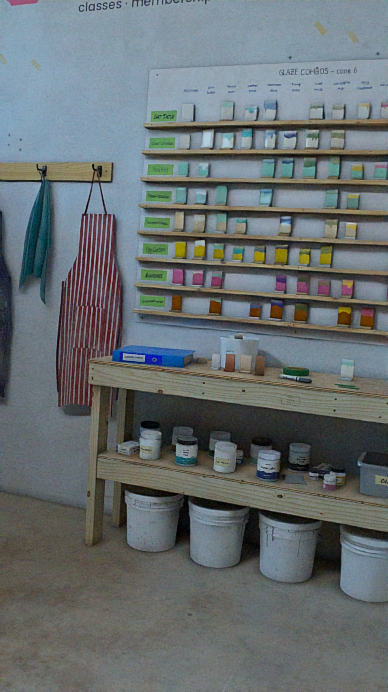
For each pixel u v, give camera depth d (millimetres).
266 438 2847
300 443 2797
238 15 2844
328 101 2725
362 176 2681
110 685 1880
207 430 3032
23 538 2874
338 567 2795
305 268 2759
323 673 2008
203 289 2923
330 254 2744
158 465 2710
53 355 3292
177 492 2688
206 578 2612
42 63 3200
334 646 2167
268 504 2556
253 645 2144
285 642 2174
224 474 2643
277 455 2587
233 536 2712
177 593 2470
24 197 3288
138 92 3033
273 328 2877
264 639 2185
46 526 3028
